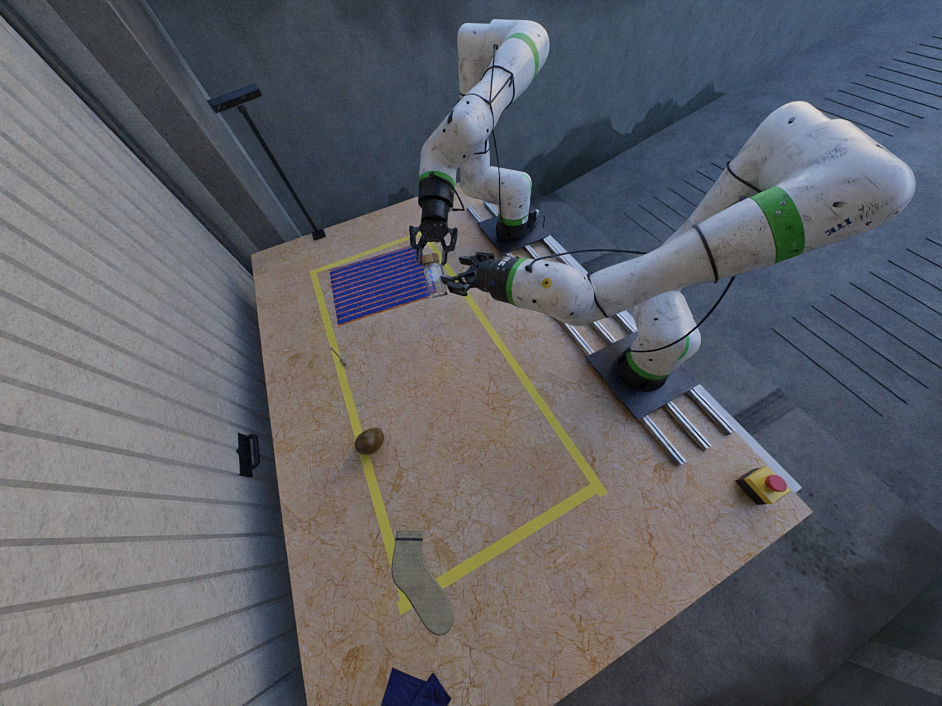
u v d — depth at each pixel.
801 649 1.243
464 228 1.431
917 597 1.291
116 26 0.960
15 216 0.652
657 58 2.436
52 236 0.715
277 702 0.749
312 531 0.807
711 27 2.430
